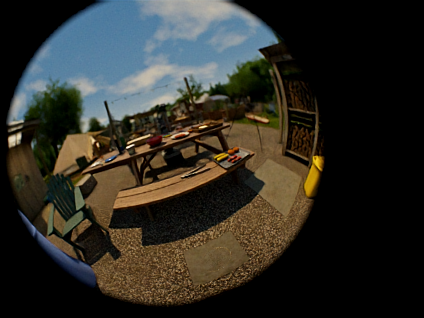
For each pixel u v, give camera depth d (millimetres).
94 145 5057
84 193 1567
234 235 378
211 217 685
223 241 379
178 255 396
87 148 5189
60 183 703
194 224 683
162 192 744
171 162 2032
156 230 717
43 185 1110
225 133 2891
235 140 2111
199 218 731
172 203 1052
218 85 45360
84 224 727
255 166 995
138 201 697
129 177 2021
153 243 563
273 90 9605
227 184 1004
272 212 278
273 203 345
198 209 845
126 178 2008
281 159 683
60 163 3628
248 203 593
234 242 310
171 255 408
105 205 1205
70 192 781
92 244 427
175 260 349
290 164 445
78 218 523
